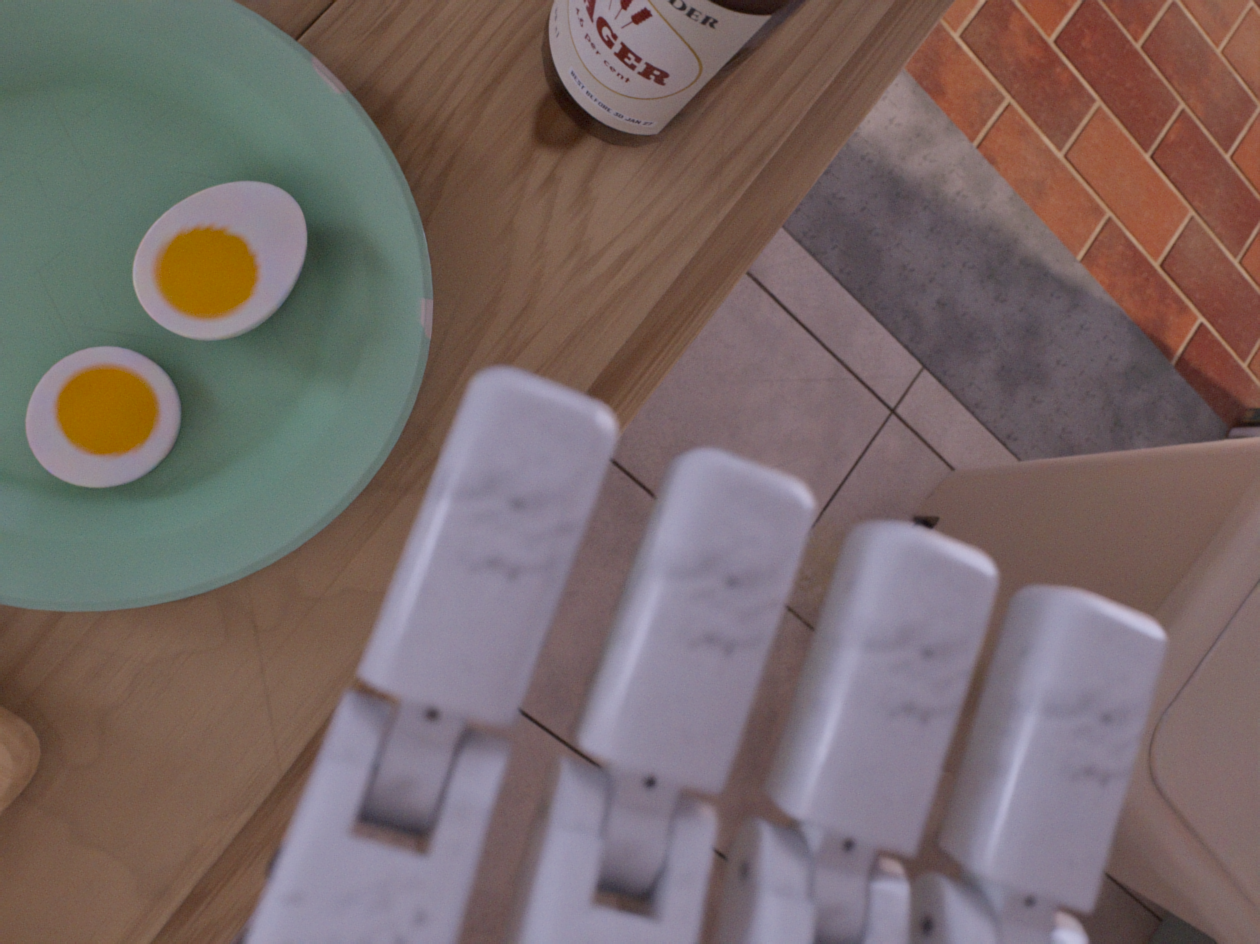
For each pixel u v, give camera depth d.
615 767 0.082
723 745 0.079
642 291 0.336
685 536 0.080
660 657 0.078
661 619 0.079
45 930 0.276
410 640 0.074
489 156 0.318
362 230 0.290
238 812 0.293
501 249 0.319
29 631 0.274
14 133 0.266
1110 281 1.356
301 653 0.299
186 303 0.264
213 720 0.290
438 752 0.076
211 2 0.271
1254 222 1.449
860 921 0.082
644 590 0.080
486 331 0.318
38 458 0.264
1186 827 0.707
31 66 0.265
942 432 1.260
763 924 0.079
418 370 0.291
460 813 0.073
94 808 0.280
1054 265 1.320
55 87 0.269
